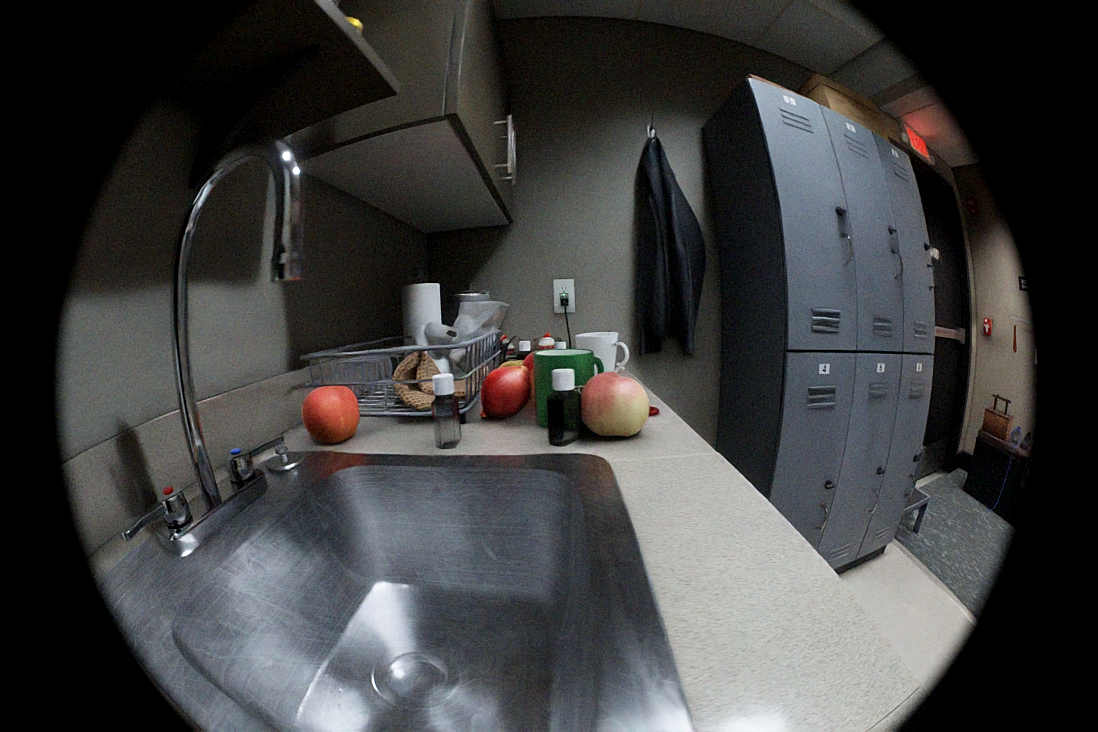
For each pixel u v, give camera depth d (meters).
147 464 0.200
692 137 1.126
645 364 1.311
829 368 0.842
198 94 0.152
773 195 0.777
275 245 0.166
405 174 0.639
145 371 0.215
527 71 1.086
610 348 0.729
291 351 0.534
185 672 0.058
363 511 0.368
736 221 1.032
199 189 0.156
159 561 0.129
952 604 0.454
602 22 1.005
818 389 0.850
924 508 1.010
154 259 0.207
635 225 1.214
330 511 0.329
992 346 0.956
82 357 0.103
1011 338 0.693
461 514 0.371
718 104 1.080
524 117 1.137
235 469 0.251
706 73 1.044
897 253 0.725
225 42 0.099
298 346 0.554
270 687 0.148
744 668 0.112
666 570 0.199
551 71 1.084
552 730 0.188
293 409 0.519
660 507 0.276
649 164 1.102
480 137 0.601
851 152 0.691
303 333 0.569
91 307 0.110
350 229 0.709
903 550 0.973
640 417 0.417
